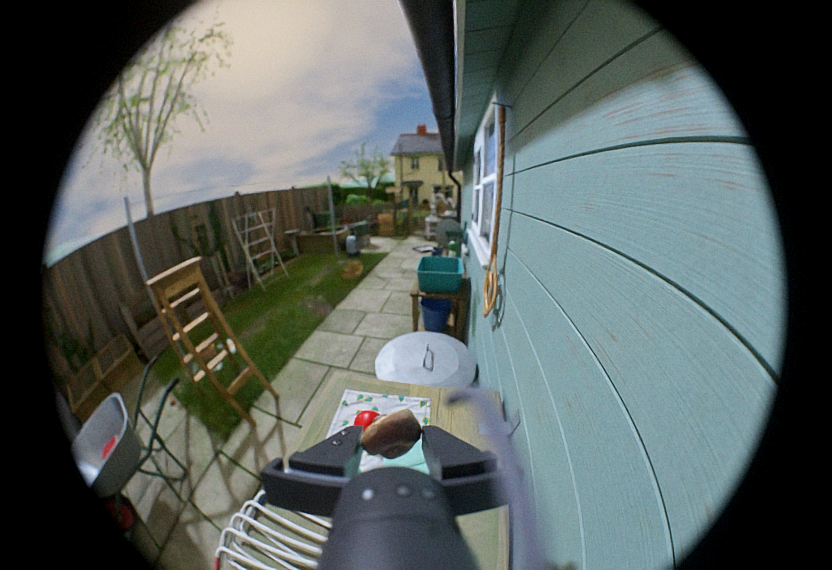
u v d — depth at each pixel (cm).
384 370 88.4
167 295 68.0
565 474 16.3
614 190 13.6
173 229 187.6
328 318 229.9
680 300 7.2
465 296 154.6
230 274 292.7
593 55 7.3
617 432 11.2
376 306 253.2
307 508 7.1
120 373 79.2
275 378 147.2
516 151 43.6
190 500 42.7
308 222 569.3
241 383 106.6
